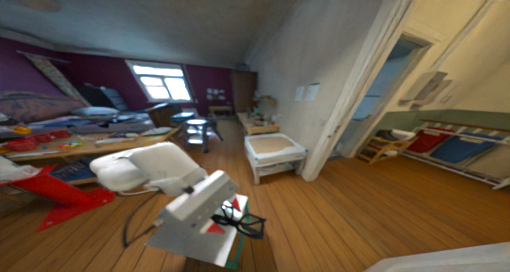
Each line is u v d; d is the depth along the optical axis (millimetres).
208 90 4031
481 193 1272
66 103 2437
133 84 3312
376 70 652
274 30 1538
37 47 2309
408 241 827
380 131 1637
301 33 1074
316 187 1301
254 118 2323
